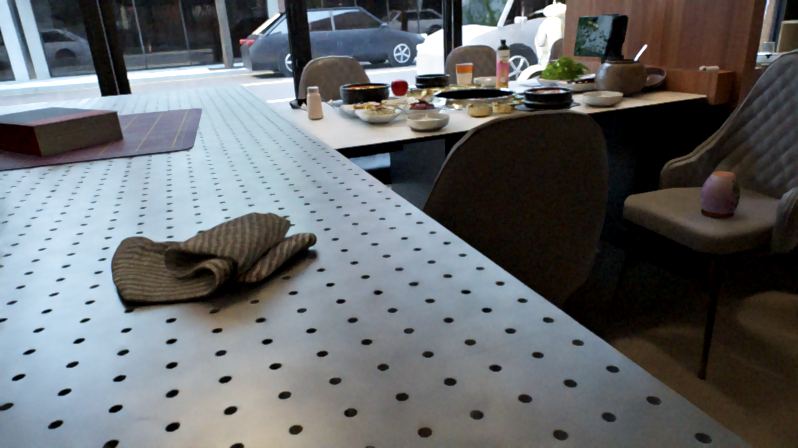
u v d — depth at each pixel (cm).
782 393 152.9
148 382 27.2
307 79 255.7
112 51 278.1
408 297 34.0
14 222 52.2
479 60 287.8
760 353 170.6
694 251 154.4
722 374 162.1
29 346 31.0
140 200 56.7
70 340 31.4
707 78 192.6
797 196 146.2
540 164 93.0
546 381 25.6
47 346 30.9
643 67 196.6
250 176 63.3
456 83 285.3
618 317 194.7
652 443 21.6
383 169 232.5
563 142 92.4
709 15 196.3
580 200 99.8
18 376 28.5
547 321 31.0
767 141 174.3
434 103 188.4
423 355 28.4
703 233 149.7
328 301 34.1
